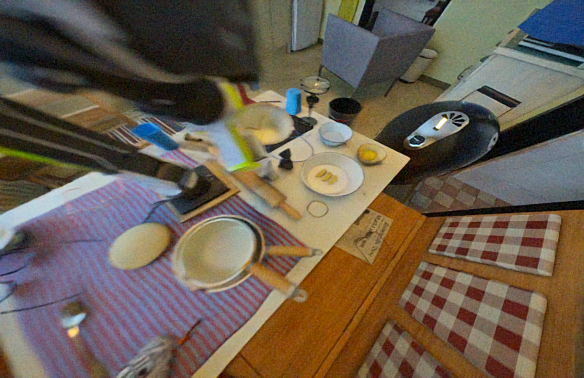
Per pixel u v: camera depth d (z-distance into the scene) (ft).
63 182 3.249
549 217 1.235
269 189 1.315
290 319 1.826
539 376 0.779
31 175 2.477
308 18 6.672
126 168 0.770
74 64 0.184
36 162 2.532
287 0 5.740
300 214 1.290
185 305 1.049
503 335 0.927
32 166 2.413
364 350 1.534
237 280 0.983
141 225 1.190
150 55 0.194
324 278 2.042
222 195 1.383
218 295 1.084
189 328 0.995
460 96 3.465
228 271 1.058
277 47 7.079
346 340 1.765
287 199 1.457
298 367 1.644
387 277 2.087
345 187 1.537
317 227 1.348
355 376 1.405
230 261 1.112
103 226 1.257
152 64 0.211
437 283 1.469
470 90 3.291
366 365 1.350
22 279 1.067
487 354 0.914
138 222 1.286
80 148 0.640
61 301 1.025
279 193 1.326
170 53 0.191
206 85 0.364
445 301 1.298
